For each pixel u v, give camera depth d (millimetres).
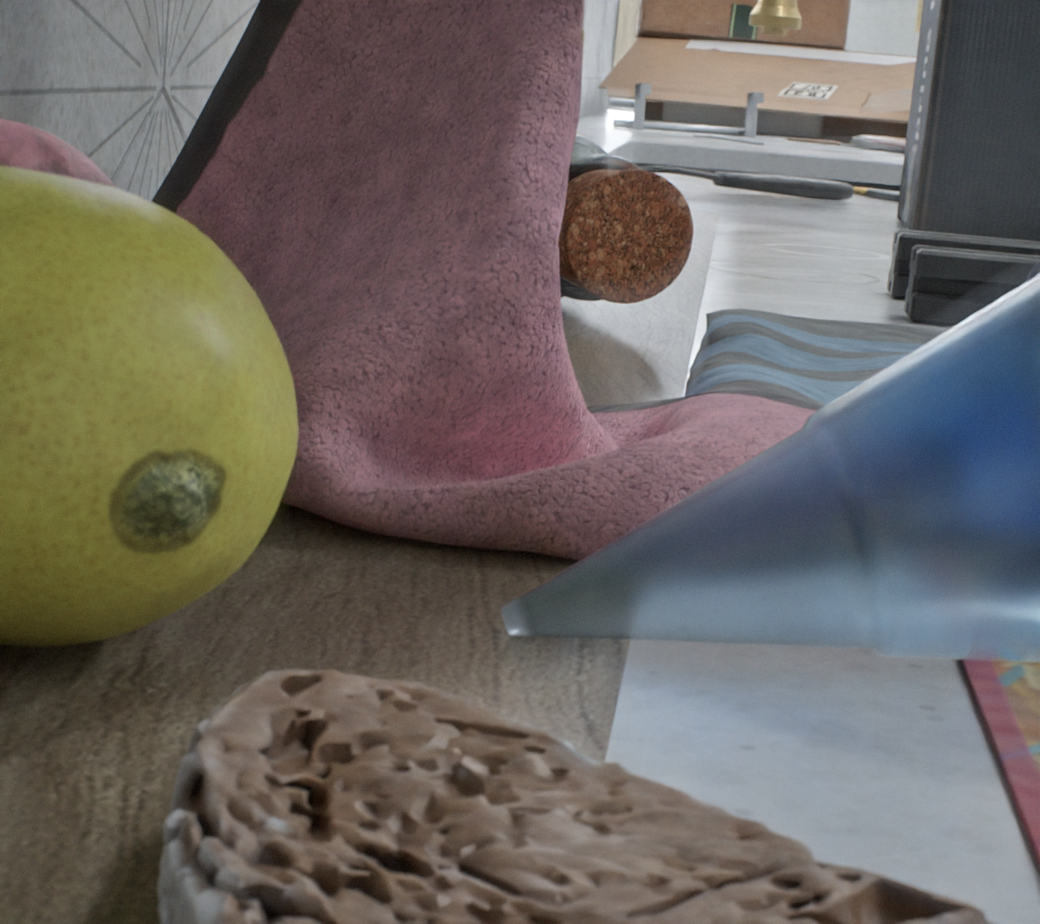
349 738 234
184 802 218
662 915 193
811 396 509
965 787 278
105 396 264
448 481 406
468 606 345
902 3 7684
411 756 231
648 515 375
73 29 817
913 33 7702
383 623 331
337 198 432
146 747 265
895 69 3490
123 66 889
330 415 383
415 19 433
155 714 278
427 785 222
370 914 191
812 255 1103
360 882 202
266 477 282
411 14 433
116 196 290
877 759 287
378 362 386
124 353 266
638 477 378
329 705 240
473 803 218
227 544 281
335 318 397
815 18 3615
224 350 275
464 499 375
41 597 272
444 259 395
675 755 282
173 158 987
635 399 572
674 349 680
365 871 203
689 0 3615
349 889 203
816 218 1401
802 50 3592
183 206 457
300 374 388
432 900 195
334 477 378
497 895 197
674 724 296
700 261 1000
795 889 204
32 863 225
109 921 212
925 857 252
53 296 265
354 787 223
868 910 204
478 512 374
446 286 392
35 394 261
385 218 415
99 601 275
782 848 212
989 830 263
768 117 3305
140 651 305
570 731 285
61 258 270
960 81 1247
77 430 262
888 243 1232
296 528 390
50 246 271
